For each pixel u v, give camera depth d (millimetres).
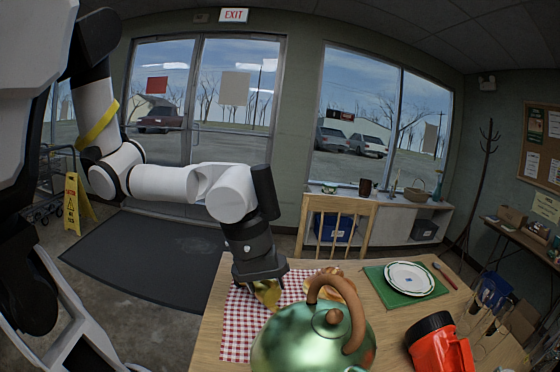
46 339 335
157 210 2308
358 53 1906
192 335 910
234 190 298
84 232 1501
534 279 565
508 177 1244
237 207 307
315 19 1771
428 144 2170
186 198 343
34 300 95
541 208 711
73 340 125
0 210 72
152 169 350
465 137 1997
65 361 91
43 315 101
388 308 439
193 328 964
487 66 1306
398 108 2025
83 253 1224
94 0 977
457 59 1591
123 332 744
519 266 843
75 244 1277
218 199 304
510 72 1019
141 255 1499
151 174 342
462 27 981
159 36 1795
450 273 561
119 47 1732
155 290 1177
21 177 105
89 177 295
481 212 1626
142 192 340
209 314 402
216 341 330
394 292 502
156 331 854
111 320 783
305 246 2024
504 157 1313
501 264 1117
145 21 1677
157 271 1374
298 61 1891
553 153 564
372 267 637
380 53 1861
